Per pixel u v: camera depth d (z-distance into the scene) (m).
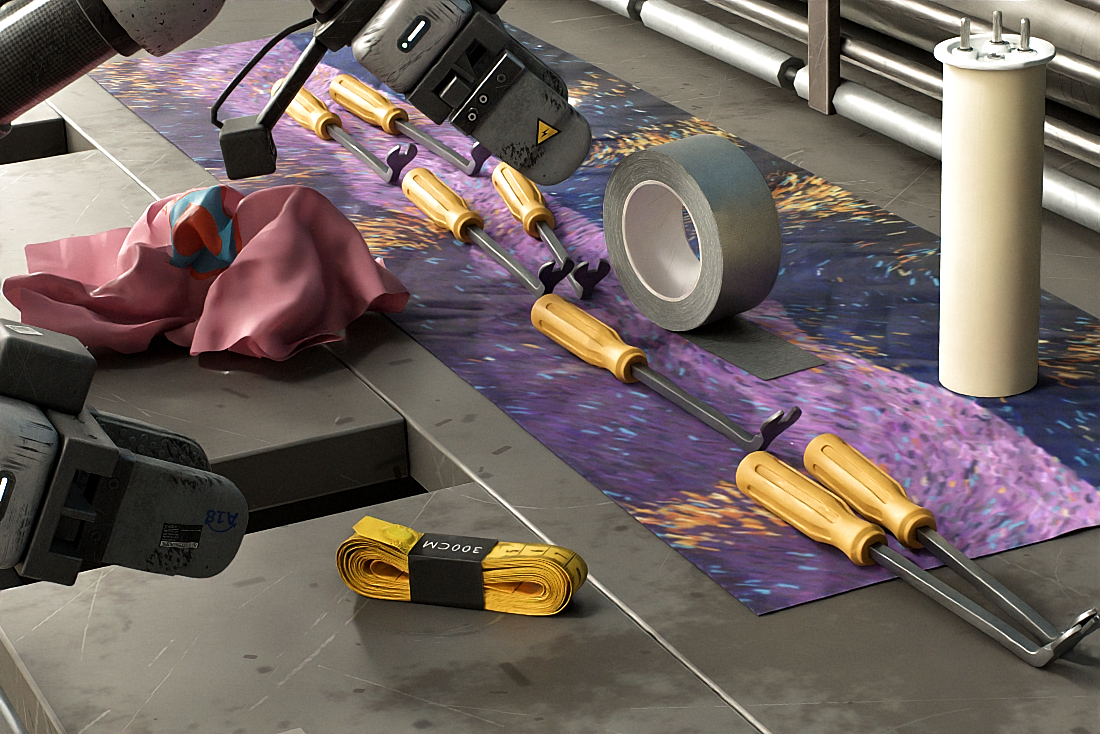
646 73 1.739
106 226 1.487
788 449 1.155
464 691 0.965
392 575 1.037
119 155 1.615
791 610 1.014
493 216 1.472
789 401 1.206
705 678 0.968
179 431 1.205
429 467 1.194
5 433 0.895
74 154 1.621
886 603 1.016
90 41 1.213
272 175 1.561
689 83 1.712
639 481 1.130
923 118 1.489
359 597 1.040
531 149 1.210
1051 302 1.310
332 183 1.541
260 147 1.248
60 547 0.923
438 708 0.954
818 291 1.339
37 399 0.929
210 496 0.950
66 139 1.706
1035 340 1.201
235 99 1.718
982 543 1.060
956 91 1.155
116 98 1.736
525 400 1.220
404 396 1.233
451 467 1.167
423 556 1.024
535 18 1.887
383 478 1.214
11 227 1.493
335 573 1.061
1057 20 1.544
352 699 0.963
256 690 0.973
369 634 1.010
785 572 1.043
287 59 1.807
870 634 0.993
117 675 0.988
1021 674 0.960
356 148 1.572
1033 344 1.200
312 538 1.093
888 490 1.067
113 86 1.761
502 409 1.211
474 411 1.213
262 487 1.188
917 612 1.008
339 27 1.210
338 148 1.606
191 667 0.992
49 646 1.012
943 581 1.032
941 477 1.121
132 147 1.630
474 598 1.024
